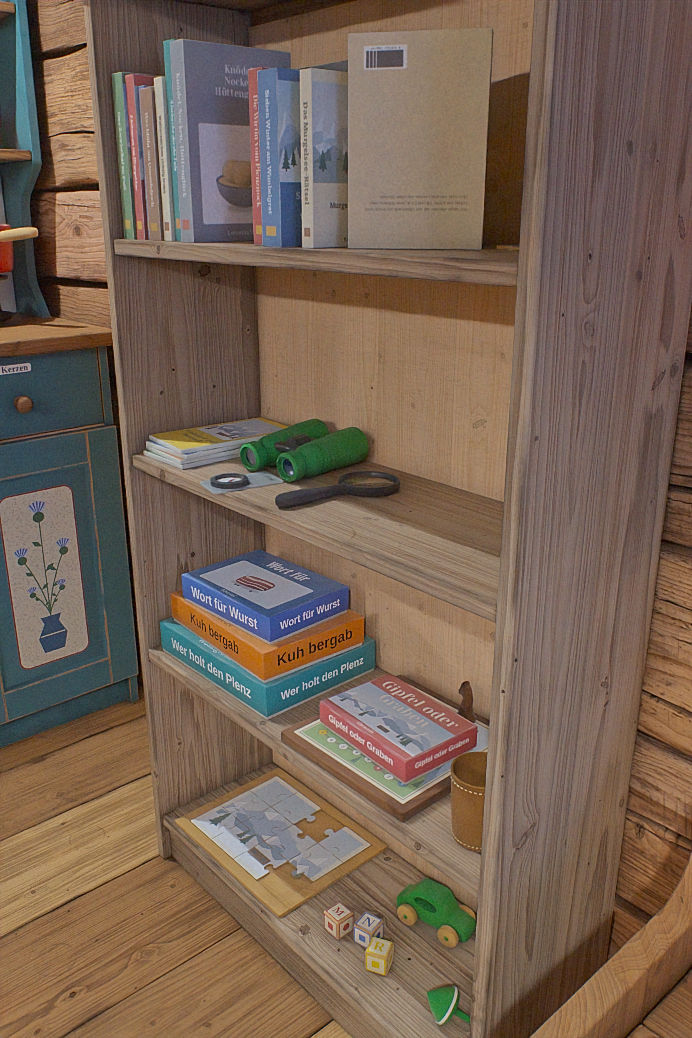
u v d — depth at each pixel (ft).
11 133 6.388
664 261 2.800
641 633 3.352
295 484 4.013
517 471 2.606
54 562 6.232
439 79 2.909
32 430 5.946
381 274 2.869
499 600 2.778
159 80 3.660
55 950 4.716
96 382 6.162
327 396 4.514
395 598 4.464
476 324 3.672
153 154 3.796
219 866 4.852
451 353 3.812
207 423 4.773
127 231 4.109
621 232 2.607
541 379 2.532
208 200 3.711
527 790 3.084
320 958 4.255
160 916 4.943
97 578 6.509
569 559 2.878
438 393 3.923
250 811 5.258
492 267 2.524
